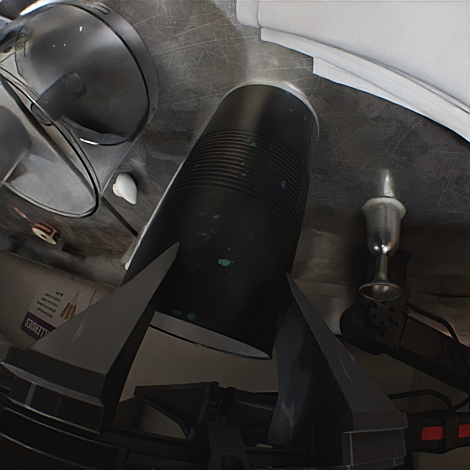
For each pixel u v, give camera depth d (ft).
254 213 0.492
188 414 0.751
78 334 0.208
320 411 0.273
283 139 0.601
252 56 0.648
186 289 0.405
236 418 0.818
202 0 0.537
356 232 1.169
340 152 0.839
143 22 0.614
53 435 0.200
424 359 0.933
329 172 0.928
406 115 0.648
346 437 0.227
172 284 0.410
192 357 1.775
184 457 0.225
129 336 0.233
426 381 1.275
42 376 0.165
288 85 0.695
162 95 0.834
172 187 0.574
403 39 0.301
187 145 1.013
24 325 2.357
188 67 0.722
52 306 2.387
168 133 0.982
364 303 1.031
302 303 0.379
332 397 0.262
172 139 1.005
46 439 0.194
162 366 1.788
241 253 0.452
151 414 1.602
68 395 0.202
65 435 0.206
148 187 1.338
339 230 1.195
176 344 1.859
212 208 0.479
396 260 1.126
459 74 0.289
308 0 0.326
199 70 0.723
